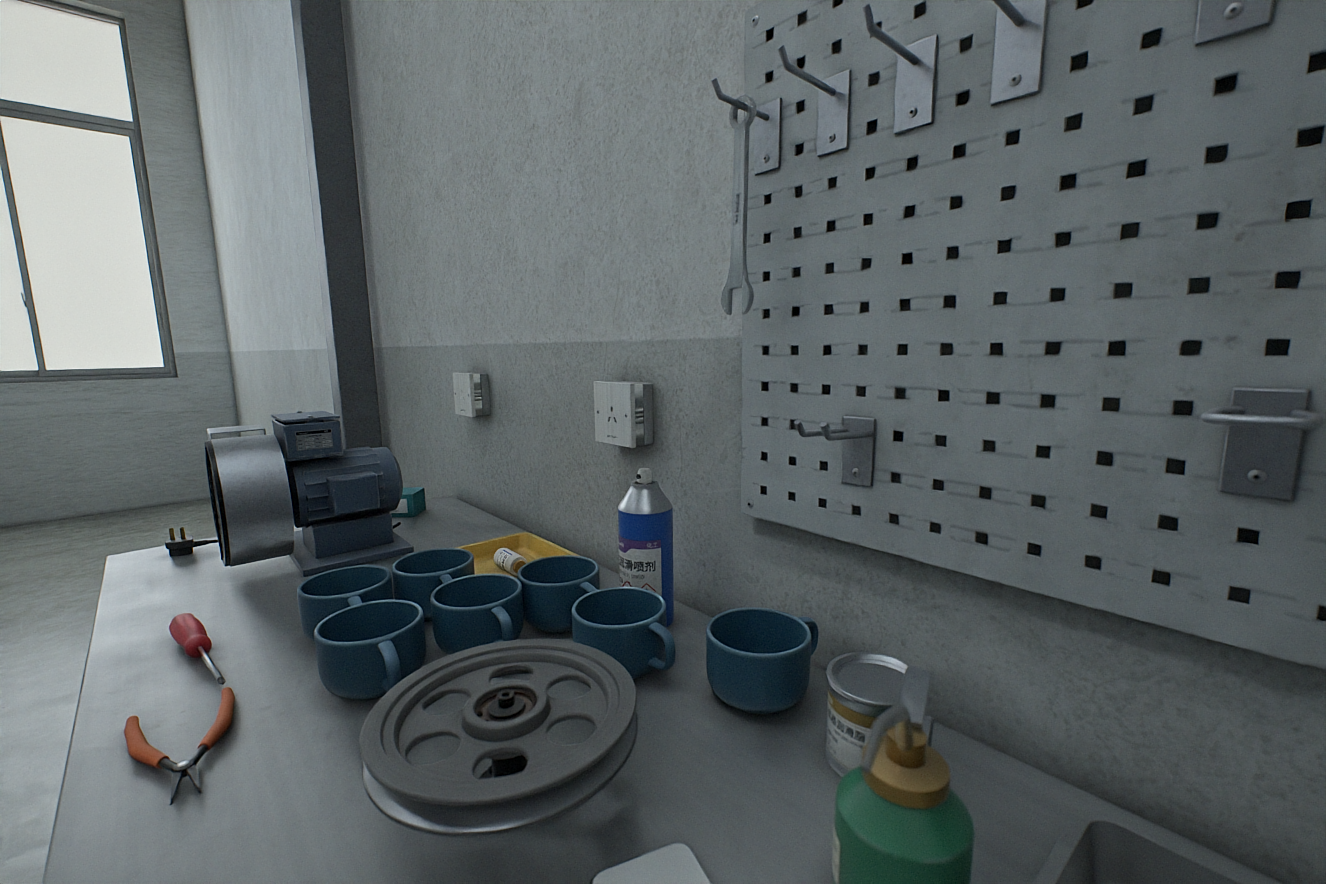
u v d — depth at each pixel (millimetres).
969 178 458
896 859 318
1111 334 402
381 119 1492
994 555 477
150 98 4390
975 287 464
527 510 1136
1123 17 378
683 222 726
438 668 504
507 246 1072
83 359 4411
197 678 630
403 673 586
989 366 463
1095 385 412
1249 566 364
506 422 1160
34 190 4154
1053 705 475
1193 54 356
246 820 438
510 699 449
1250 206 345
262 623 756
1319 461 337
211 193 4502
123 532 4019
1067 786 460
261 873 393
